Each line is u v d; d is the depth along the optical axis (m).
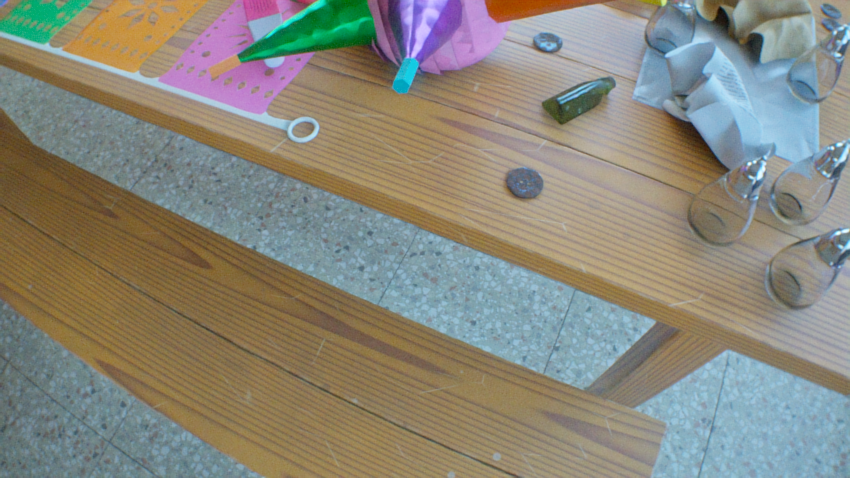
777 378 1.102
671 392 1.104
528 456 0.640
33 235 0.820
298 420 0.670
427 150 0.512
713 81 0.473
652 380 0.696
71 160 1.480
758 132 0.477
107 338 0.727
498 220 0.473
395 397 0.683
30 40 0.642
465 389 0.686
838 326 0.410
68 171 0.887
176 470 1.046
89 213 0.838
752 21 0.587
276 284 0.766
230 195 1.391
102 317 0.744
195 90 0.566
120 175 1.441
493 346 1.174
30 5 0.689
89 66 0.601
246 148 0.533
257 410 0.676
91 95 0.604
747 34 0.588
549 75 0.560
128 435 1.082
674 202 0.478
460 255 1.287
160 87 0.572
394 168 0.503
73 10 0.668
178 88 0.569
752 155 0.484
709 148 0.509
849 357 0.395
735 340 0.423
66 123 1.560
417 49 0.370
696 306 0.426
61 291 0.766
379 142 0.519
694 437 1.051
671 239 0.459
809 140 0.513
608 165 0.500
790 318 0.416
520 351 1.167
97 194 0.858
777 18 0.579
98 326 0.737
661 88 0.549
